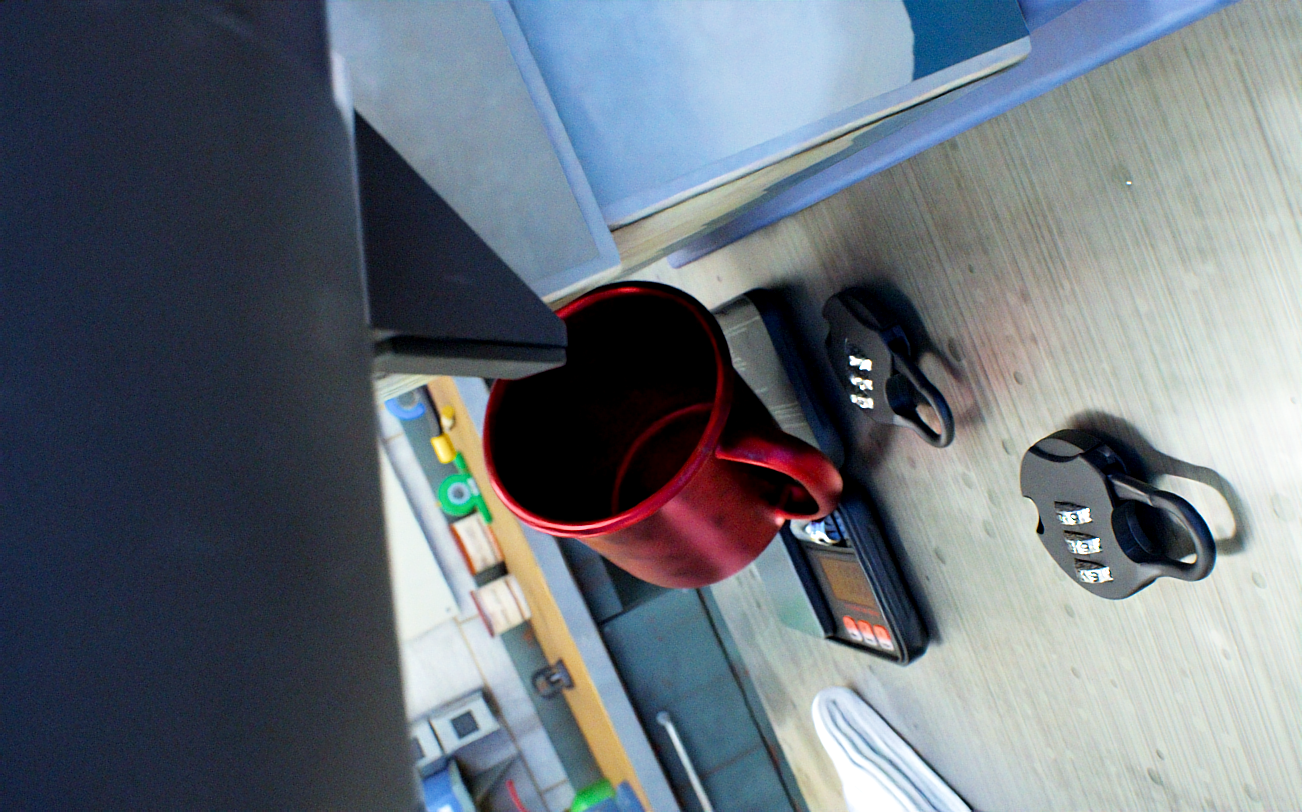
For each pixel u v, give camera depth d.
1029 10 0.172
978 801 0.414
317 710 0.052
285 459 0.052
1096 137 0.207
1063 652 0.306
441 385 1.810
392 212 0.116
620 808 1.849
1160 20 0.168
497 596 2.194
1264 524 0.210
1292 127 0.166
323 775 0.051
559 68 0.152
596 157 0.154
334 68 0.111
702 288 0.450
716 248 0.392
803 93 0.161
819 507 0.367
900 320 0.310
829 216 0.322
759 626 0.602
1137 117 0.195
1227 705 0.245
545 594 1.722
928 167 0.264
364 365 0.063
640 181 0.155
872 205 0.297
